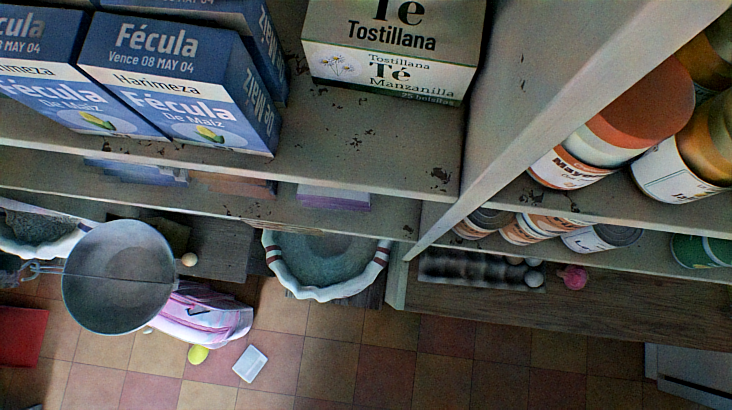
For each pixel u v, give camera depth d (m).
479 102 0.319
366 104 0.369
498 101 0.260
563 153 0.285
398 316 1.888
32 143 0.361
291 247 1.320
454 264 1.033
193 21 0.252
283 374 1.832
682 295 1.037
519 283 1.014
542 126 0.194
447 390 1.821
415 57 0.304
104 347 1.852
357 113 0.367
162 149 0.359
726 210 0.350
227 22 0.250
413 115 0.367
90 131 0.352
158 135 0.344
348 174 0.355
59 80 0.256
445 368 1.841
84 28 0.243
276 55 0.318
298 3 0.391
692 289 1.040
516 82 0.226
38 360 1.837
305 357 1.848
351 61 0.324
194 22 0.253
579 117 0.180
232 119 0.281
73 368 1.831
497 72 0.273
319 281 1.289
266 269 1.750
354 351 1.854
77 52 0.240
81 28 0.241
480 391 1.820
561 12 0.172
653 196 0.337
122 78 0.243
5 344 1.848
